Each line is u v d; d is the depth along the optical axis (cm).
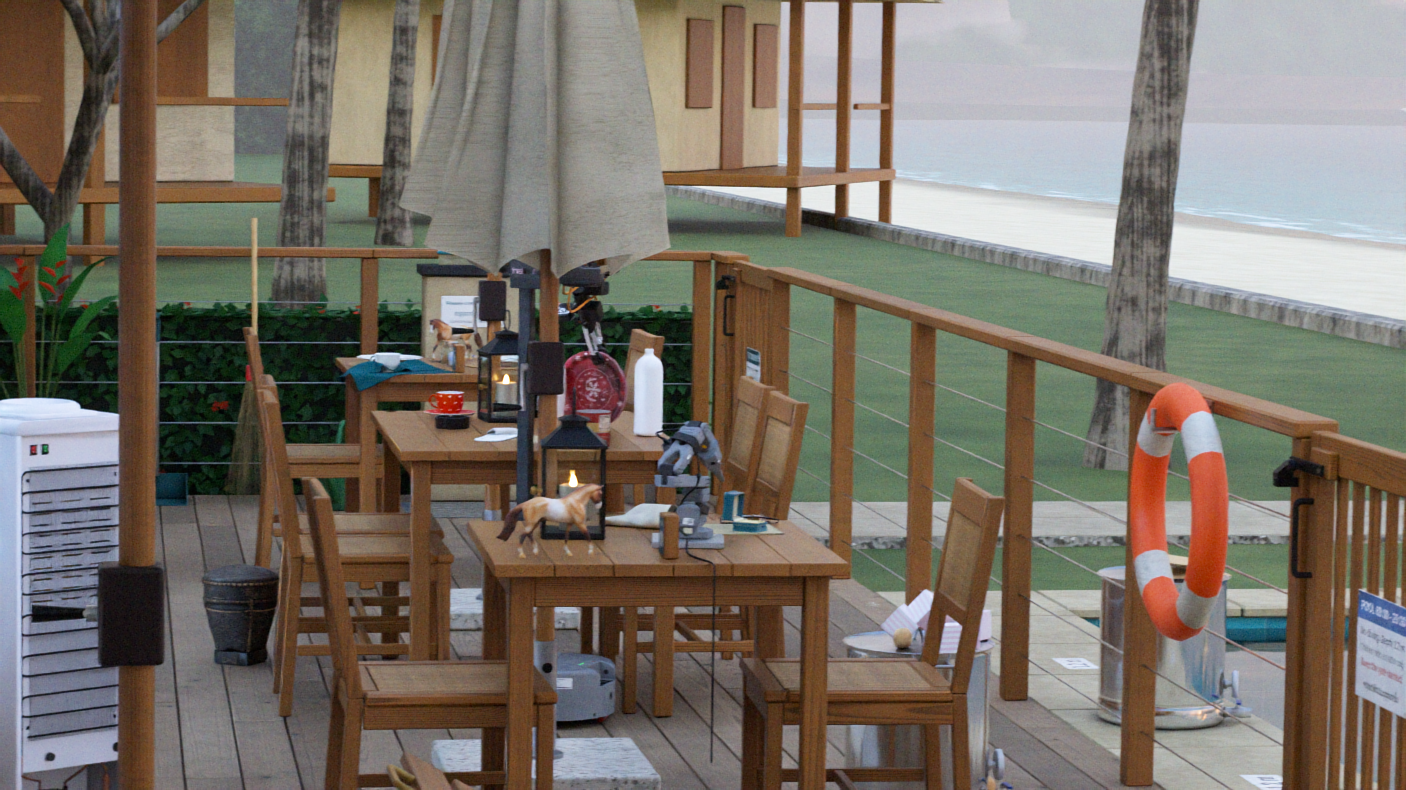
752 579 760.1
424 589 982.9
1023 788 904.5
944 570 814.9
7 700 782.9
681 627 1034.4
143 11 462.7
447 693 764.4
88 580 793.5
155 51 464.9
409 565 990.3
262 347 1536.4
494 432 1018.9
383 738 959.3
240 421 1537.1
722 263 1535.4
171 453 1535.7
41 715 786.4
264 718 986.5
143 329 466.3
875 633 888.0
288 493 984.4
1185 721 990.5
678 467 778.6
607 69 876.9
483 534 796.4
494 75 879.7
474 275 1496.2
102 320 1526.1
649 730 977.6
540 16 869.8
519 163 872.3
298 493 1545.8
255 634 1072.6
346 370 1252.6
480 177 880.4
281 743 949.7
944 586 811.7
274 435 982.3
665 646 995.0
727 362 1507.5
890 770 821.4
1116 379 913.6
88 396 1528.0
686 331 1566.4
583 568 750.0
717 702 1024.0
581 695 976.8
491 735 817.6
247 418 1487.6
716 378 1539.3
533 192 868.9
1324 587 771.1
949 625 854.9
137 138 463.9
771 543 788.8
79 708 793.2
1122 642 993.4
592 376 1045.2
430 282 1495.2
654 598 757.5
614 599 756.3
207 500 1496.3
